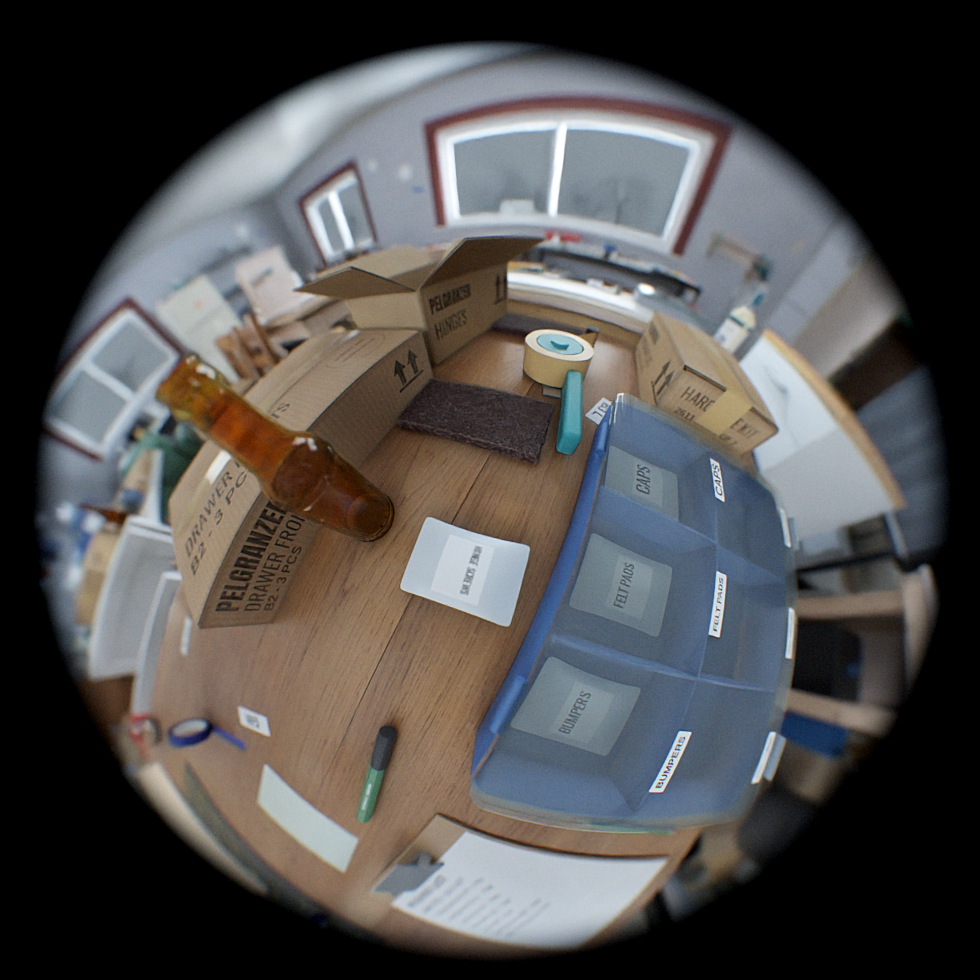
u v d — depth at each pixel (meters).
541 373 0.261
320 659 0.140
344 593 0.169
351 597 0.168
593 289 0.458
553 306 0.440
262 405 0.170
